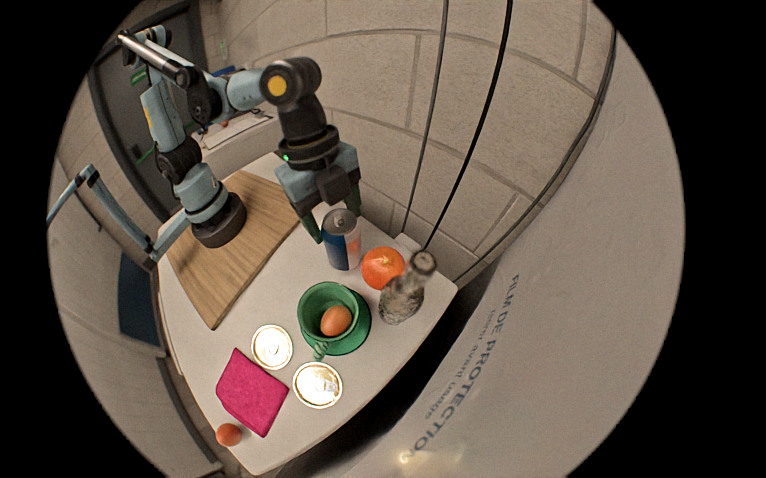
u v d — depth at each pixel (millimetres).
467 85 208
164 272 306
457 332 246
